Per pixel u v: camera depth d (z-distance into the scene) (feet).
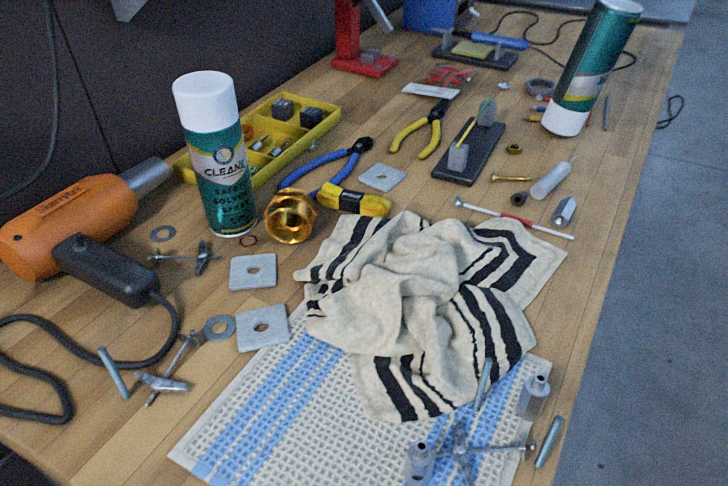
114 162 2.401
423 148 2.594
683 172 7.637
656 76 3.193
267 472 1.366
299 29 3.284
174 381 1.585
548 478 1.363
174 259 1.991
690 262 6.221
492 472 1.364
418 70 3.299
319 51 3.560
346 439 1.432
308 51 3.446
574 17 3.994
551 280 1.900
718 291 5.870
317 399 1.525
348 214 2.150
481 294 1.720
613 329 5.464
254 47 2.970
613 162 2.486
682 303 5.736
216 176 1.885
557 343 1.686
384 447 1.415
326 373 1.591
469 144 2.545
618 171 2.429
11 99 1.924
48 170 2.131
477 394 1.441
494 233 2.021
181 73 2.566
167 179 2.395
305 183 2.369
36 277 1.814
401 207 2.232
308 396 1.532
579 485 4.265
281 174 2.425
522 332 1.664
